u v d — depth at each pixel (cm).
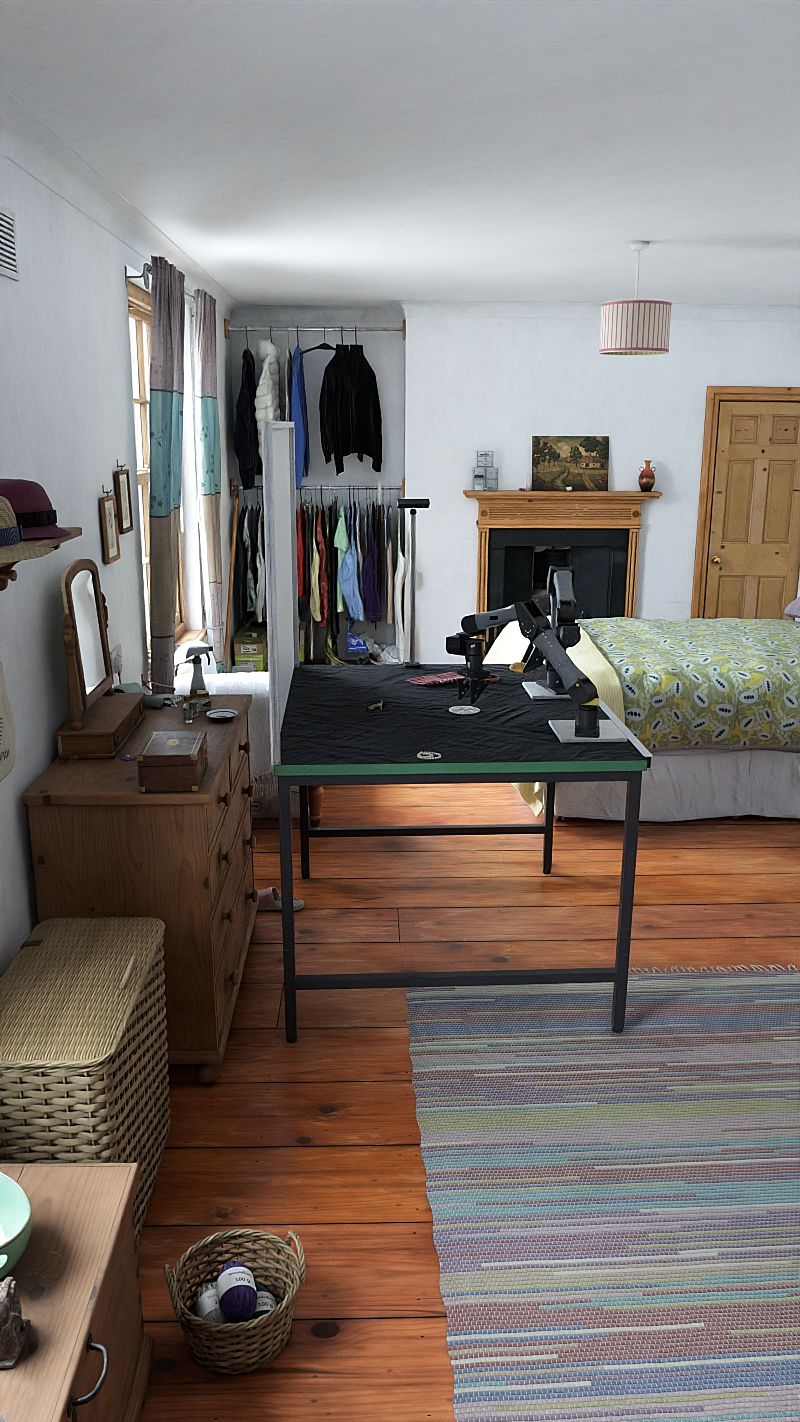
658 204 370.8
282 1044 322.4
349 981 318.4
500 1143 277.2
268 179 335.7
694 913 409.7
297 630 414.9
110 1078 214.8
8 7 193.4
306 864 438.6
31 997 231.1
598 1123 285.2
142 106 256.6
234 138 286.5
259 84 240.1
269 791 471.5
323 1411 200.7
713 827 497.3
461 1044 321.9
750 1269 234.7
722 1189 260.0
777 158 303.6
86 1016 224.1
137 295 467.4
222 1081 303.8
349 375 693.4
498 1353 213.2
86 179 328.9
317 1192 259.8
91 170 320.7
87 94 246.7
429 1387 206.0
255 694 460.1
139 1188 242.3
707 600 736.9
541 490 707.8
